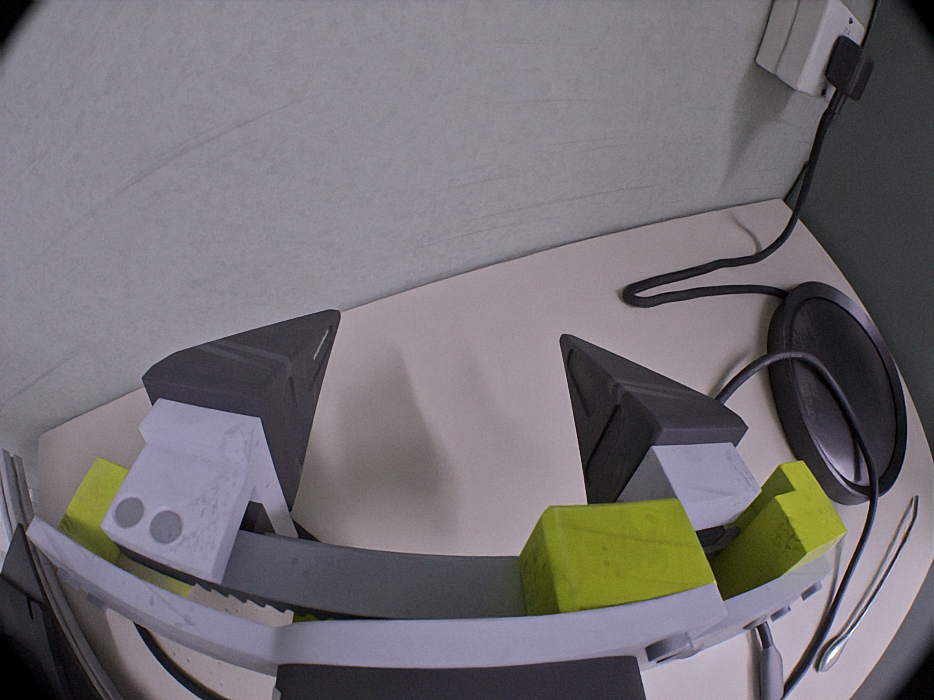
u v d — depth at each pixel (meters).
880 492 0.132
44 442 0.162
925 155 0.116
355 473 0.177
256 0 0.075
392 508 0.169
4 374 0.111
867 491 0.137
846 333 0.203
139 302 0.152
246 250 0.164
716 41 0.138
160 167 0.107
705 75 0.160
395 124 0.144
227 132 0.113
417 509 0.169
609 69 0.148
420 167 0.168
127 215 0.113
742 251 0.260
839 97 0.121
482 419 0.193
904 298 0.196
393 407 0.195
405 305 0.227
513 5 0.110
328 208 0.167
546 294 0.232
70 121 0.064
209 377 0.055
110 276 0.129
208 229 0.144
